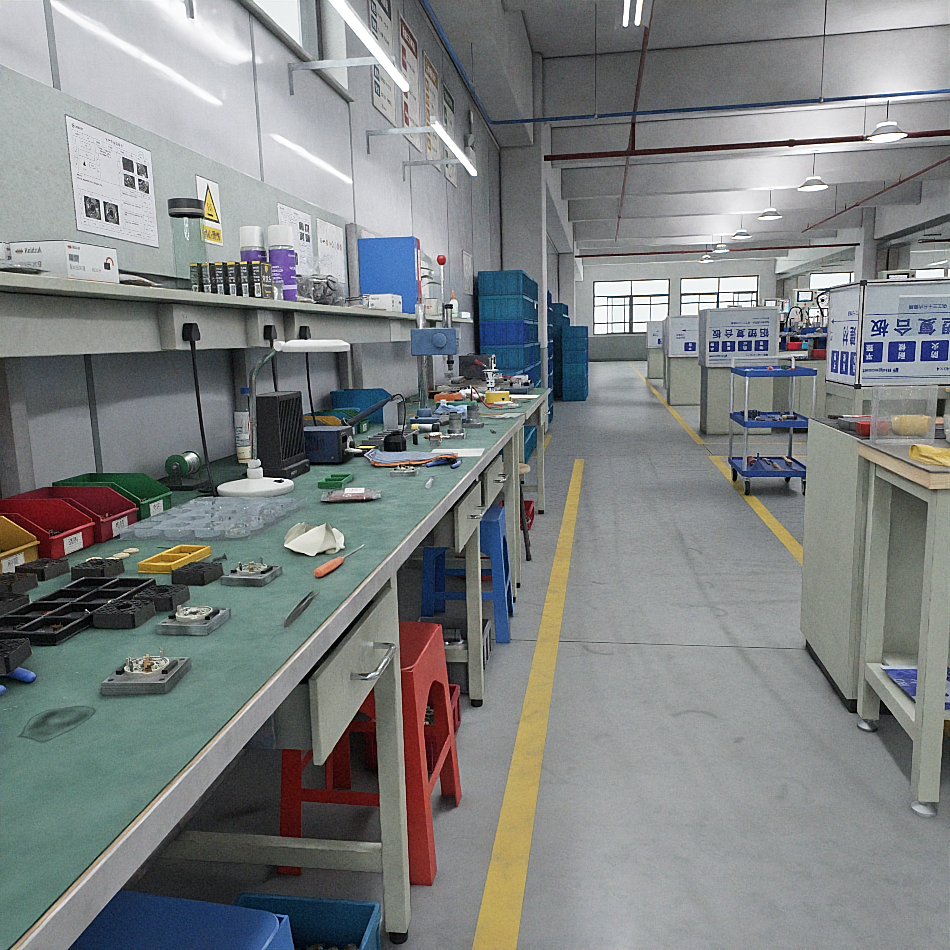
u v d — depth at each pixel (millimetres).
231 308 1897
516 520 3535
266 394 1903
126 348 1480
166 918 944
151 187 1869
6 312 1186
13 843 543
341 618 989
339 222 3199
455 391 3953
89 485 1496
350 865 1498
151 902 972
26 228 1468
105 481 1602
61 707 742
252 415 1741
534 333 7857
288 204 2681
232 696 754
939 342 4365
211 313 1800
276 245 2102
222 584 1099
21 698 764
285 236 2102
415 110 4728
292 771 1688
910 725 1902
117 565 1160
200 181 2095
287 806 1698
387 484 1821
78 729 699
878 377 4438
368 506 1588
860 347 4414
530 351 7501
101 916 952
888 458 1959
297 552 1254
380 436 2576
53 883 501
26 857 527
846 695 2339
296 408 1968
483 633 2709
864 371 4443
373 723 1972
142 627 944
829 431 2503
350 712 1094
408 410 3655
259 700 754
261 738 996
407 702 1631
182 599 1022
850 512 2293
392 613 1312
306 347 1634
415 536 1381
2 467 1458
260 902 1463
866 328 4405
